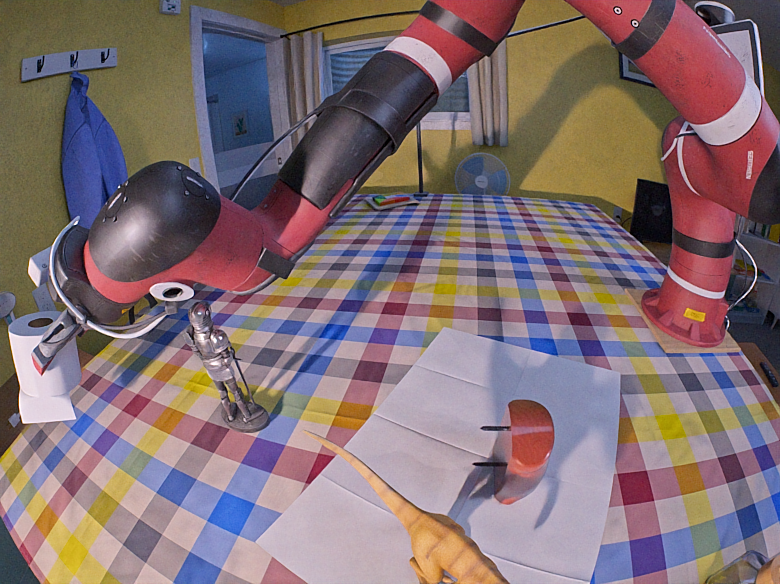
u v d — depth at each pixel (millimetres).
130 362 491
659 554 171
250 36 1611
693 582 124
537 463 225
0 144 419
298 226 323
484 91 1761
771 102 956
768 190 164
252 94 3491
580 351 458
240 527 256
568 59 1577
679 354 409
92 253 192
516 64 1704
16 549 222
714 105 155
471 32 276
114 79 814
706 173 266
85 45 602
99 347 973
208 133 1446
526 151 1992
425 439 355
